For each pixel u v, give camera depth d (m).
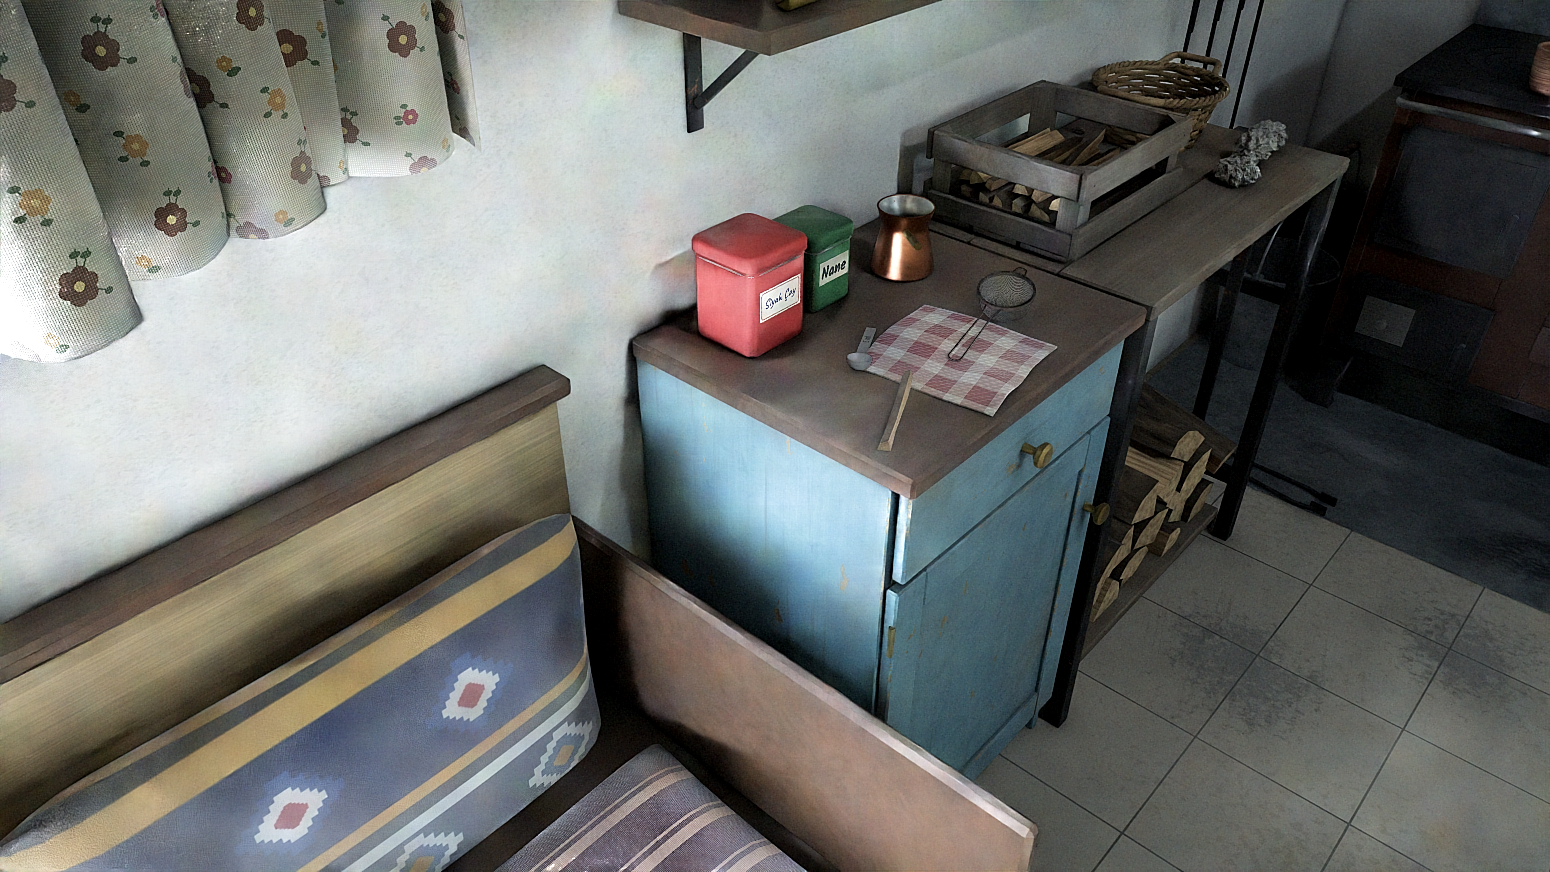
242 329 0.971
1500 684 1.958
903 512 1.164
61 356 0.657
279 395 1.023
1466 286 2.321
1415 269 2.374
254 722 0.994
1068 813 1.737
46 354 0.657
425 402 1.150
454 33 0.899
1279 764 1.815
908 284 1.453
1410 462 2.486
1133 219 1.579
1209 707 1.912
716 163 1.334
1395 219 2.336
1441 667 1.990
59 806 0.915
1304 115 2.925
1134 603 2.041
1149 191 1.583
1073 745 1.845
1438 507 2.356
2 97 0.596
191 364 0.949
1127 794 1.766
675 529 1.466
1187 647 2.027
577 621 1.224
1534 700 1.928
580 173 1.184
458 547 1.240
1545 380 2.296
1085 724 1.881
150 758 0.957
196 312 0.935
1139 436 2.062
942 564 1.274
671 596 1.241
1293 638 2.046
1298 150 1.847
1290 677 1.969
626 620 1.340
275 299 0.983
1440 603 2.123
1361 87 2.877
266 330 0.988
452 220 1.088
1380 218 2.360
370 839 1.092
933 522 1.210
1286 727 1.877
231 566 0.995
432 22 0.882
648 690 1.381
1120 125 1.666
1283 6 2.508
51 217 0.630
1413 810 1.744
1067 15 1.812
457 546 1.238
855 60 1.453
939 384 1.250
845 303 1.410
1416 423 2.611
